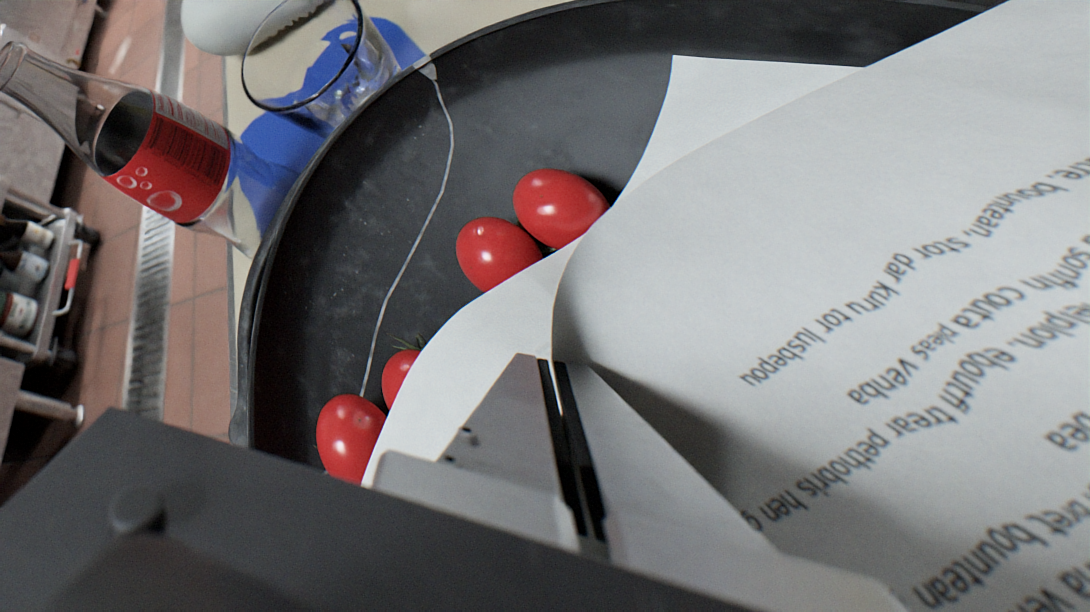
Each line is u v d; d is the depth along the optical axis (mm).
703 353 92
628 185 158
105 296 1658
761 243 94
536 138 192
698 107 154
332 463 157
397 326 194
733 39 152
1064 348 69
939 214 84
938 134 92
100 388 1436
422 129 218
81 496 58
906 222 86
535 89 195
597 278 103
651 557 50
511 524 56
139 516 52
